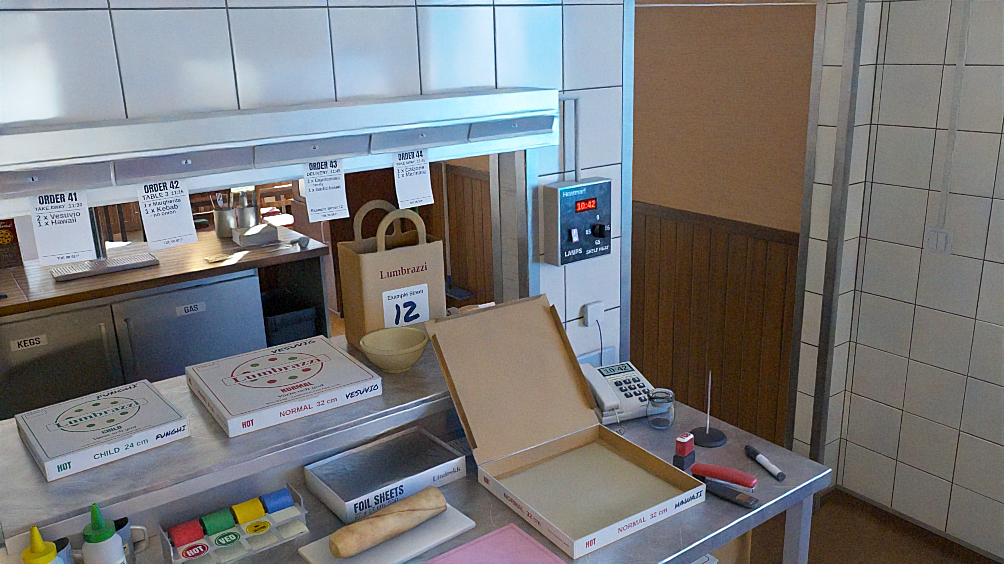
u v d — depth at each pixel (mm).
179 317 3409
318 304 3887
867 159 2872
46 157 1265
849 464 3164
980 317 2656
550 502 1673
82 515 1414
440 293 2101
